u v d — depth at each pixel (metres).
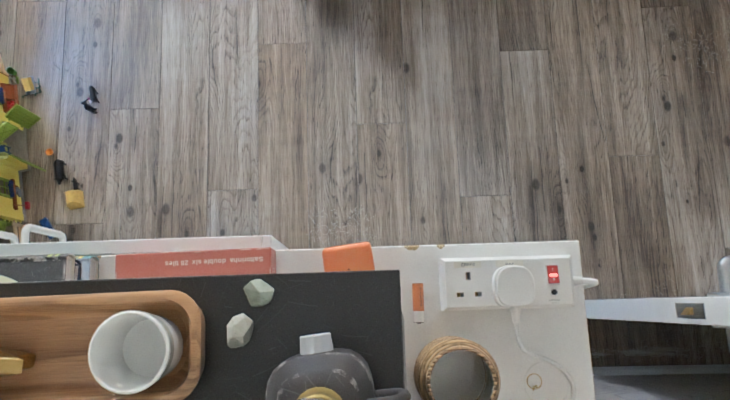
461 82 1.921
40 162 1.885
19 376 0.584
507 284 0.698
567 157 1.871
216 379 0.593
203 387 0.592
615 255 1.813
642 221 1.831
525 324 0.744
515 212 1.840
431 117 1.900
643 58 1.929
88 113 1.913
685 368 1.672
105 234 1.840
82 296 0.566
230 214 1.848
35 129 1.905
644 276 1.800
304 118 1.903
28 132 1.904
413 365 0.736
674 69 1.921
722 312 0.821
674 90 1.908
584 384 0.730
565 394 0.728
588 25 1.953
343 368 0.522
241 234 1.836
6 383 0.583
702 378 1.560
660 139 1.879
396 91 1.917
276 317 0.604
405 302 0.750
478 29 1.954
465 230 1.831
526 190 1.853
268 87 1.924
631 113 1.896
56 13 1.978
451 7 1.969
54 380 0.583
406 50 1.943
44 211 1.856
